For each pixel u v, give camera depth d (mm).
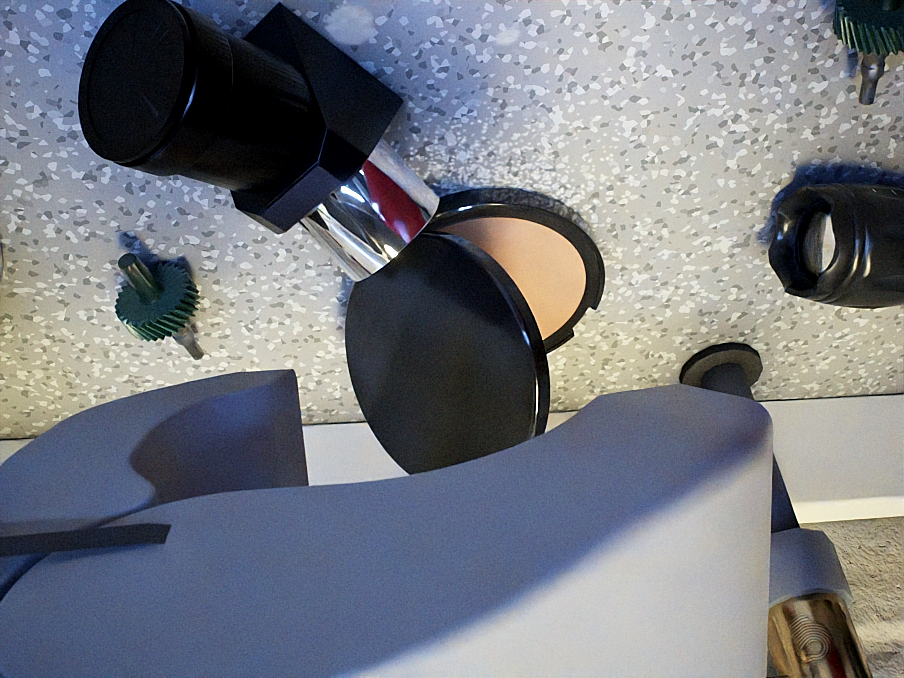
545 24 289
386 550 109
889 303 335
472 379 310
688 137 324
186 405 159
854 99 321
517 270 349
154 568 108
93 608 101
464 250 301
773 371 419
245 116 242
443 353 316
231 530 115
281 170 258
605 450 132
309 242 338
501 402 304
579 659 107
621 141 323
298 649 93
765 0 291
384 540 111
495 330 299
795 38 302
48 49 276
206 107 231
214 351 372
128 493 126
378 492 122
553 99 308
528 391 296
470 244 304
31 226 320
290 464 193
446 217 326
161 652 93
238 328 364
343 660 91
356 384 346
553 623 102
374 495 122
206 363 376
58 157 302
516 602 99
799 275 345
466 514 116
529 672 101
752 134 326
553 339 376
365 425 410
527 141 318
